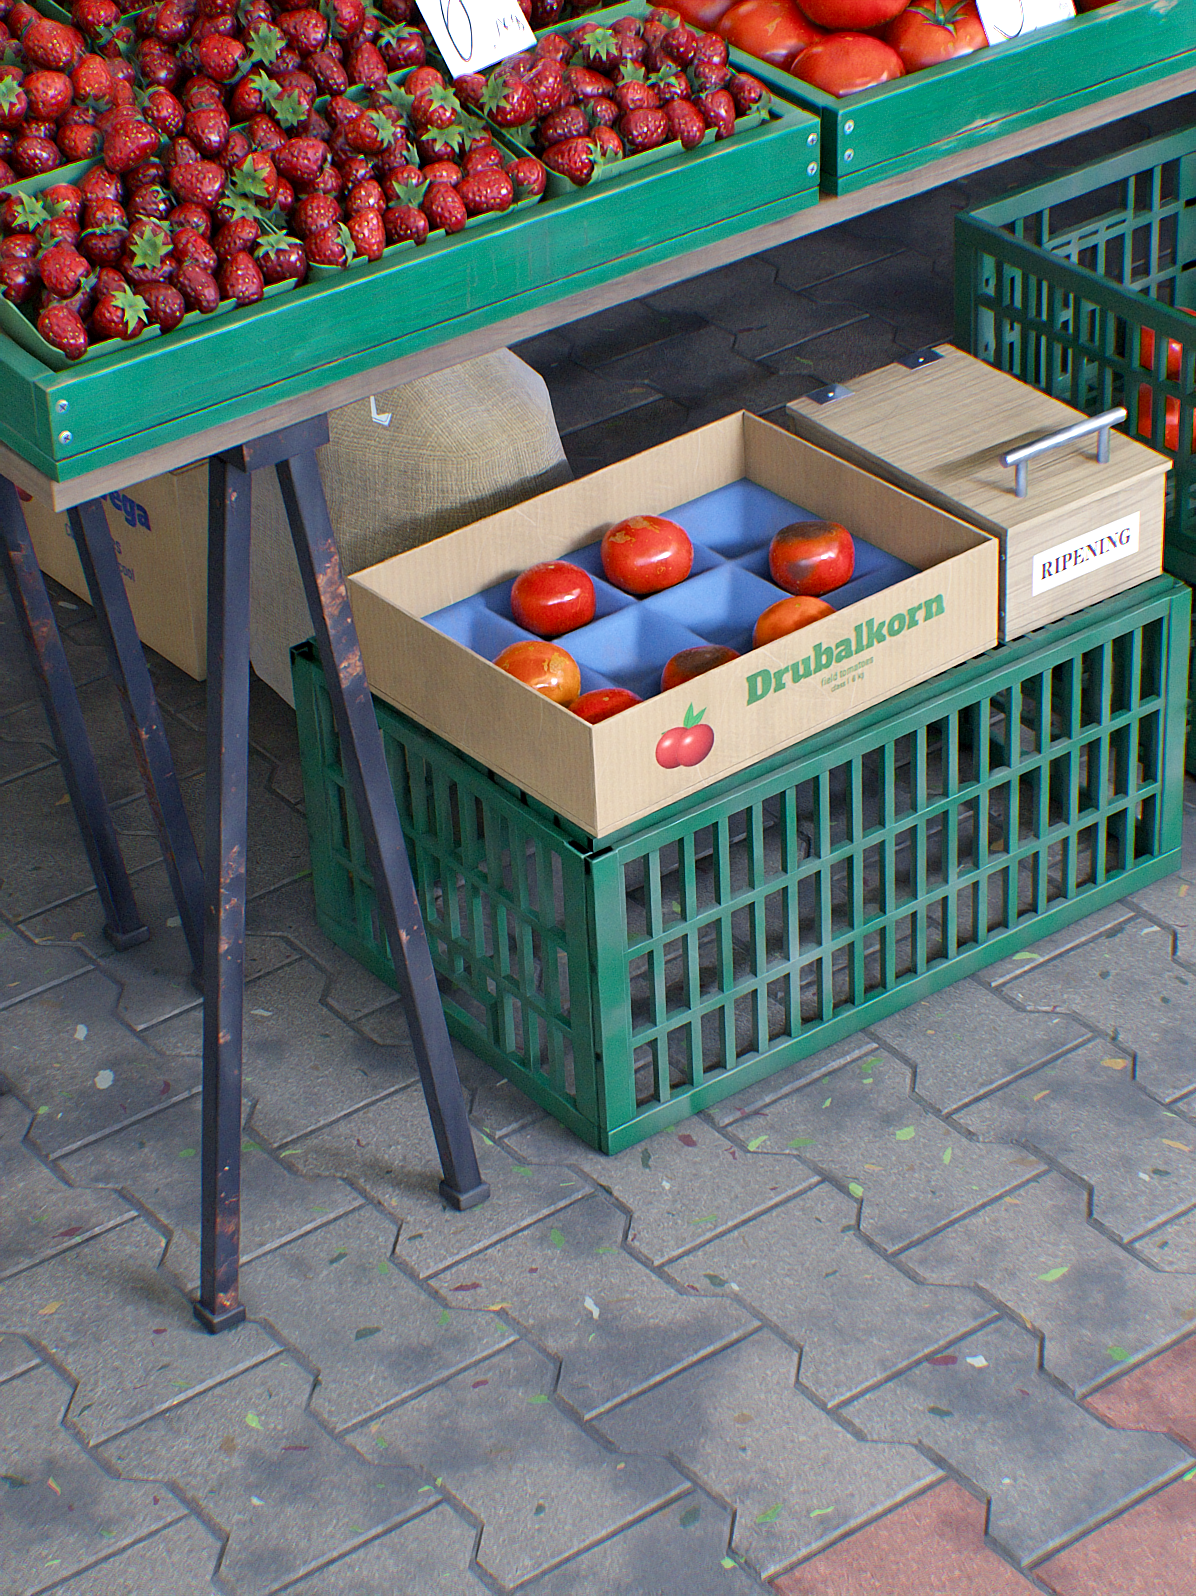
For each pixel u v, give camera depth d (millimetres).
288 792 3382
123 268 2355
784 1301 2779
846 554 3016
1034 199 3346
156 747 2980
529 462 3219
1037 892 3118
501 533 3017
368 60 2521
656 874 2830
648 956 2872
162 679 3553
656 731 2780
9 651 3608
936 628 2934
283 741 3453
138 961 3175
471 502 3200
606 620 2983
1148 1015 3049
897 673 2927
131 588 3584
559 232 2468
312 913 3222
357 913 3132
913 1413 2672
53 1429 2699
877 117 2596
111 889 3152
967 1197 2869
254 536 3365
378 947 3132
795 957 2965
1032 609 2996
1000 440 3054
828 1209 2864
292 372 2385
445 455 3182
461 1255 2840
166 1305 2806
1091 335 3474
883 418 3094
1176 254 3492
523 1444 2664
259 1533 2602
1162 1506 2584
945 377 3150
